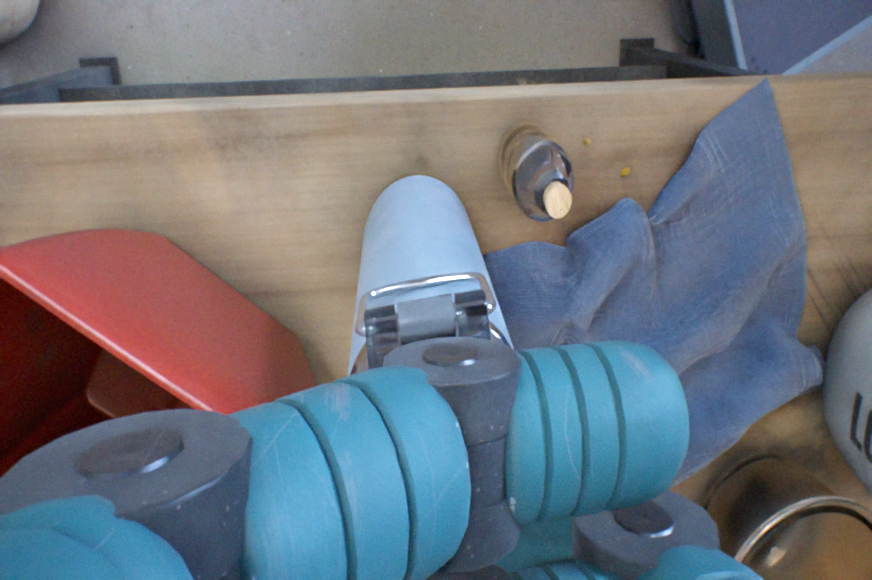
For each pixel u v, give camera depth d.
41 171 0.412
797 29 1.041
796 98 0.440
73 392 0.442
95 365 0.451
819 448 0.532
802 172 0.456
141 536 0.060
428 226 0.324
